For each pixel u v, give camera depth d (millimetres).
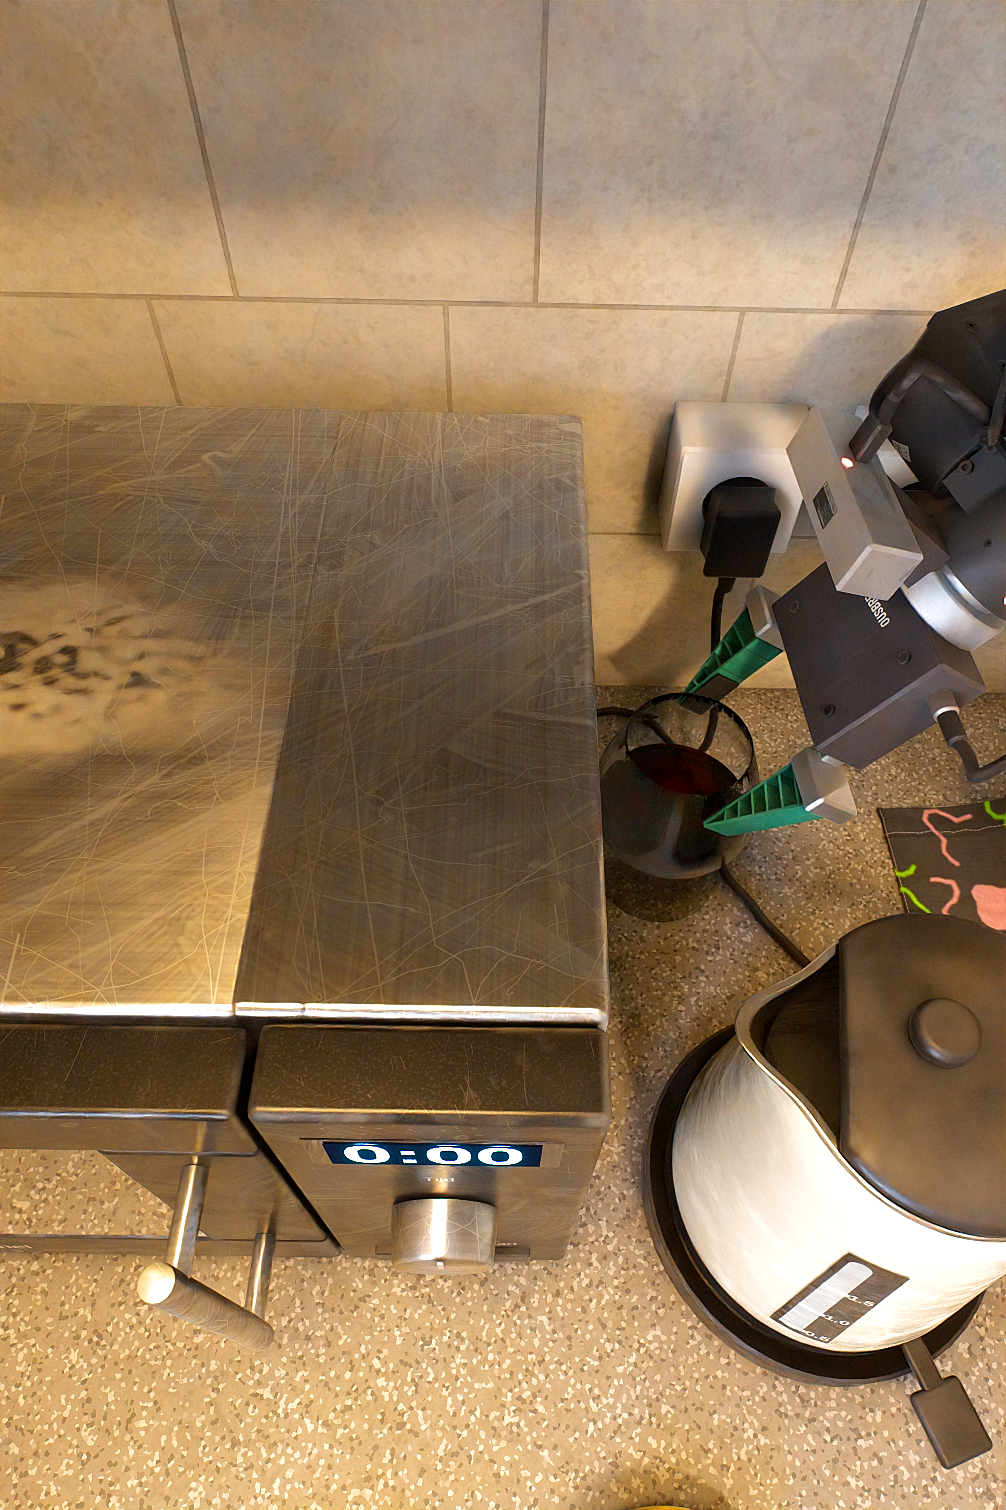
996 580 414
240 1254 493
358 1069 303
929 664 426
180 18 398
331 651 399
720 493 524
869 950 380
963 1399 446
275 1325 494
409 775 364
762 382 530
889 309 496
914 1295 382
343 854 344
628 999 597
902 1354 475
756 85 415
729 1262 455
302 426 484
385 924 329
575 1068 304
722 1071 446
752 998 376
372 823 352
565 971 320
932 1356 471
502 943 326
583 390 535
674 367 523
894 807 680
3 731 373
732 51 406
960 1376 486
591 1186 534
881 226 462
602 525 613
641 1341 493
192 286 490
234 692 386
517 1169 341
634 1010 593
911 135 430
